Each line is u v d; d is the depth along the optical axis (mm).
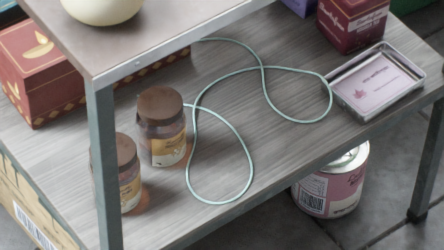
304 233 1987
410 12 2318
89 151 1508
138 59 1218
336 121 1679
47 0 1263
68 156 1631
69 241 1809
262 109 1691
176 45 1242
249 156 1631
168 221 1565
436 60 1758
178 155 1608
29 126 1663
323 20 1762
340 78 1728
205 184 1604
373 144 2112
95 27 1239
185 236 1556
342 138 1660
